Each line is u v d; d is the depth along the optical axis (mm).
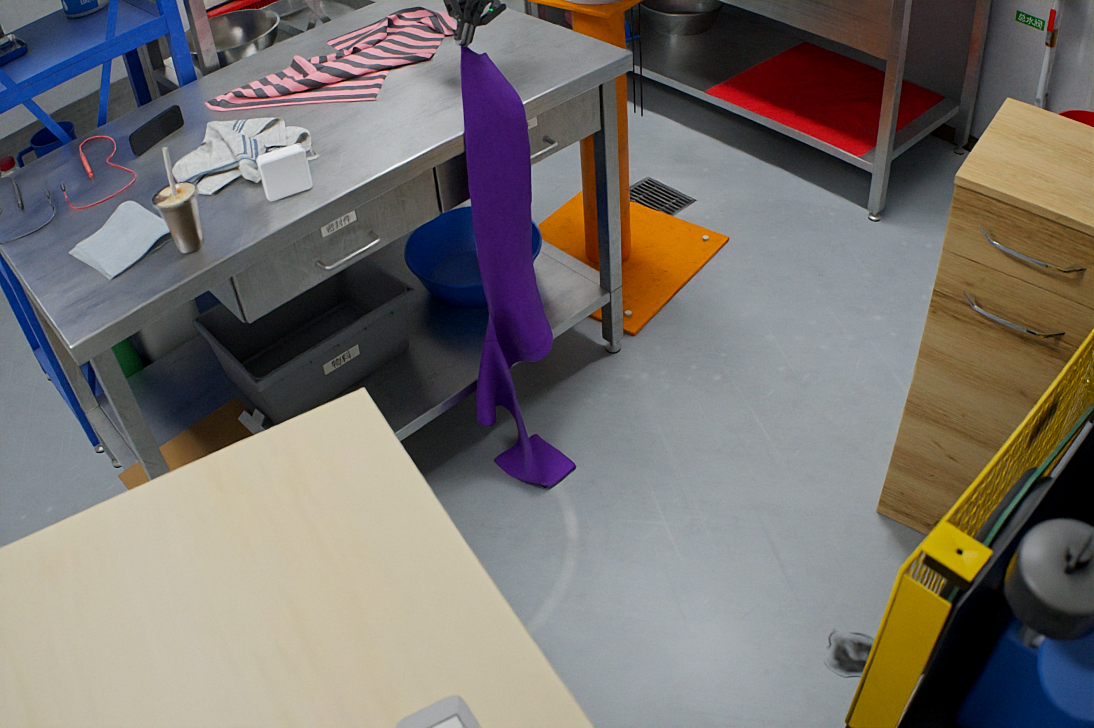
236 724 968
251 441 1272
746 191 2916
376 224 1706
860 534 1974
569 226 2820
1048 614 777
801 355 2379
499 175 1804
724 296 2563
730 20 3439
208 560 1131
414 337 2229
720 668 1781
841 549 1952
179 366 2223
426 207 1769
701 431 2224
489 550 2028
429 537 1138
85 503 2194
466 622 1049
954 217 1481
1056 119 1547
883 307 2487
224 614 1073
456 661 1013
